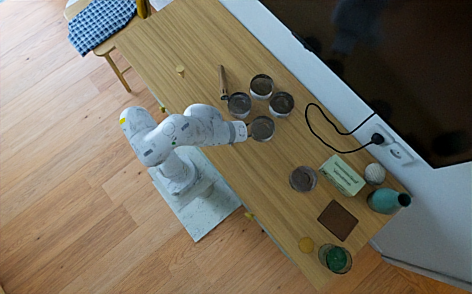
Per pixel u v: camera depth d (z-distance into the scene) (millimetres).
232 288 1633
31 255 1700
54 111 1942
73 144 1877
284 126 1026
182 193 1110
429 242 1083
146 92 1965
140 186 1797
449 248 993
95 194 1789
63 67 2029
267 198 961
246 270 1656
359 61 628
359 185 896
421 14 444
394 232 1294
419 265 1312
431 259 1167
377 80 621
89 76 2006
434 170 782
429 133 599
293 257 911
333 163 916
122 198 1779
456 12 401
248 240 1700
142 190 1790
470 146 535
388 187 963
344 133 981
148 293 1634
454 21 411
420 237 1117
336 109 995
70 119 1924
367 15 528
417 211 1003
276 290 1625
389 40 525
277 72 1083
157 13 1164
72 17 1600
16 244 1719
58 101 1961
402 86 574
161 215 1747
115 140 1879
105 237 1719
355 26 570
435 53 468
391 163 935
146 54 1115
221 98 1042
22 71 2027
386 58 560
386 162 956
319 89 999
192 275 1655
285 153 1001
